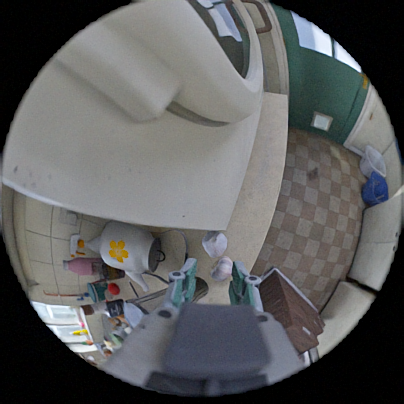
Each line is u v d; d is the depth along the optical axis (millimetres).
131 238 271
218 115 92
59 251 273
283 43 285
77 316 293
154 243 306
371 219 351
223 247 256
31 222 148
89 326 287
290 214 965
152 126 69
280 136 296
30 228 139
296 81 569
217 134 138
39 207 192
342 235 640
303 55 285
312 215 862
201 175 133
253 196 293
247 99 102
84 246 317
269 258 941
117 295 396
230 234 292
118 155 57
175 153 93
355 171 654
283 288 441
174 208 110
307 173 965
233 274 133
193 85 54
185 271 116
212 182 159
